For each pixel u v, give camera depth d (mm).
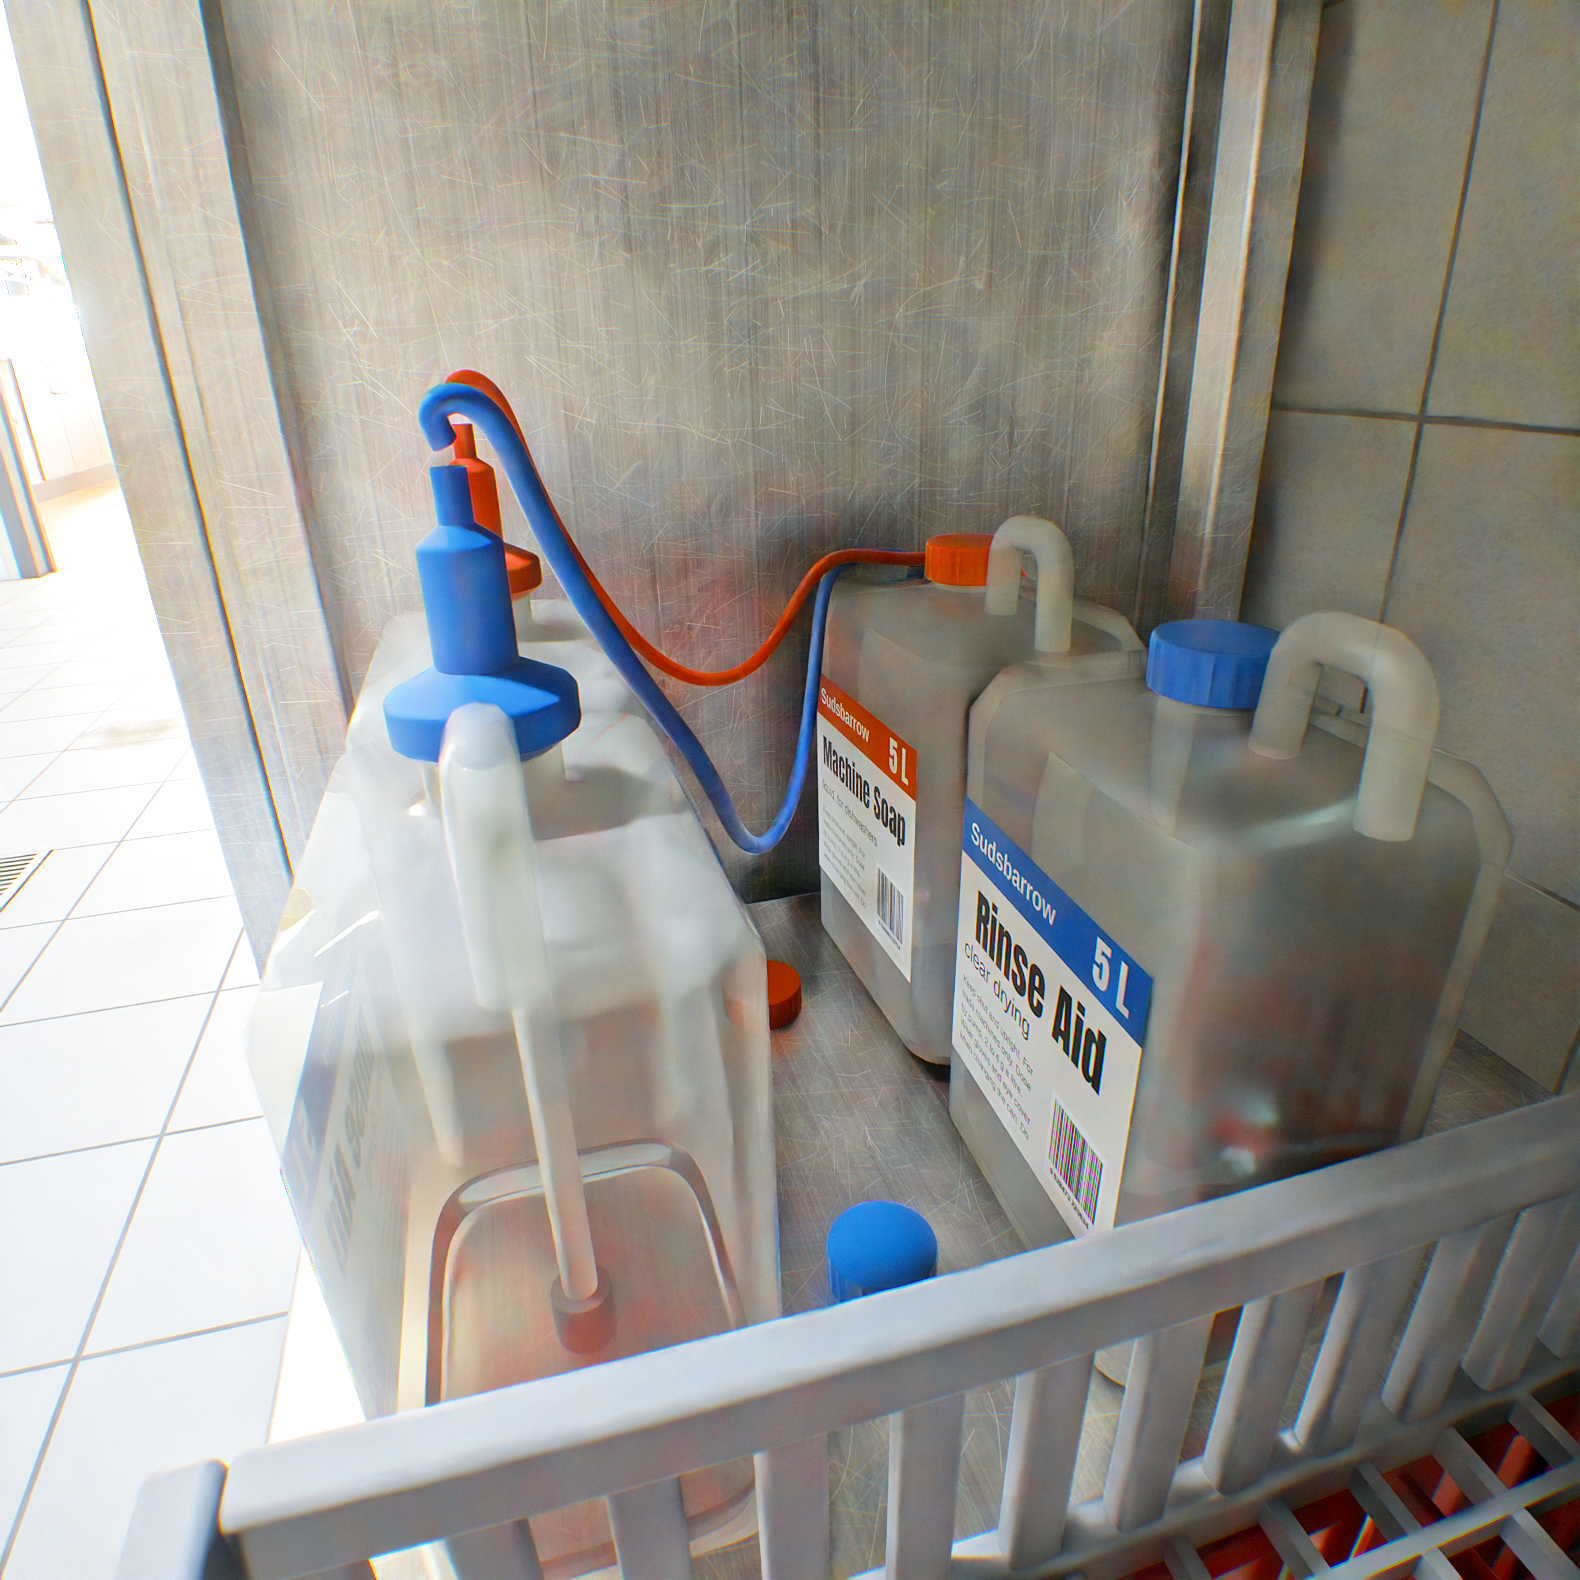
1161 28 621
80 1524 485
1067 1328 161
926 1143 514
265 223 526
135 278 518
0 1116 766
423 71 520
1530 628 545
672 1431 144
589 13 532
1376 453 629
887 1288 411
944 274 643
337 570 605
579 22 532
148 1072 815
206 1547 126
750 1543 338
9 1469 509
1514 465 540
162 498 562
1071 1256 165
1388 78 575
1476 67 522
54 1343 581
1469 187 539
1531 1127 188
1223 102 614
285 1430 376
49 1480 505
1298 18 571
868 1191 485
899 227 623
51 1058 832
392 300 558
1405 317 592
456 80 526
